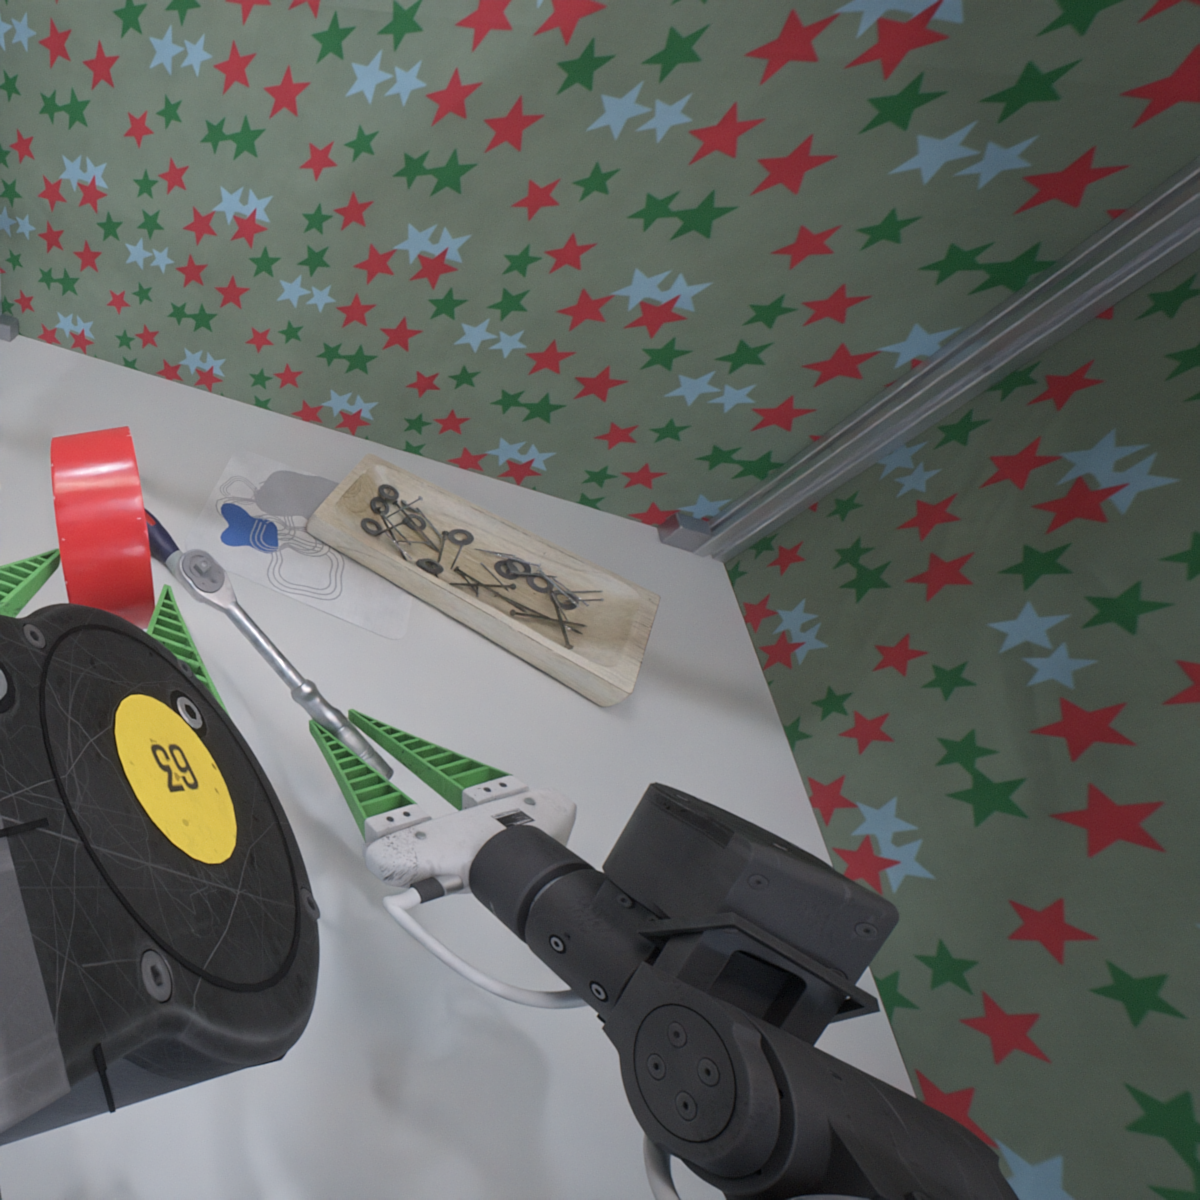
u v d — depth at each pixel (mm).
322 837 564
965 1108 428
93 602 314
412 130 692
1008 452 558
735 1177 189
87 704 73
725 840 240
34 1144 419
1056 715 461
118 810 64
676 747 637
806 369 676
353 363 909
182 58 747
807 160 573
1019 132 510
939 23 493
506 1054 461
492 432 883
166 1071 55
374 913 523
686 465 796
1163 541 443
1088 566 477
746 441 747
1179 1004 364
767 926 227
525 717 655
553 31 592
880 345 635
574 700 671
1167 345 483
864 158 557
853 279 612
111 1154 417
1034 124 504
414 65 655
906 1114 184
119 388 1060
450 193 716
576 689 671
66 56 805
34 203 971
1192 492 439
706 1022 208
